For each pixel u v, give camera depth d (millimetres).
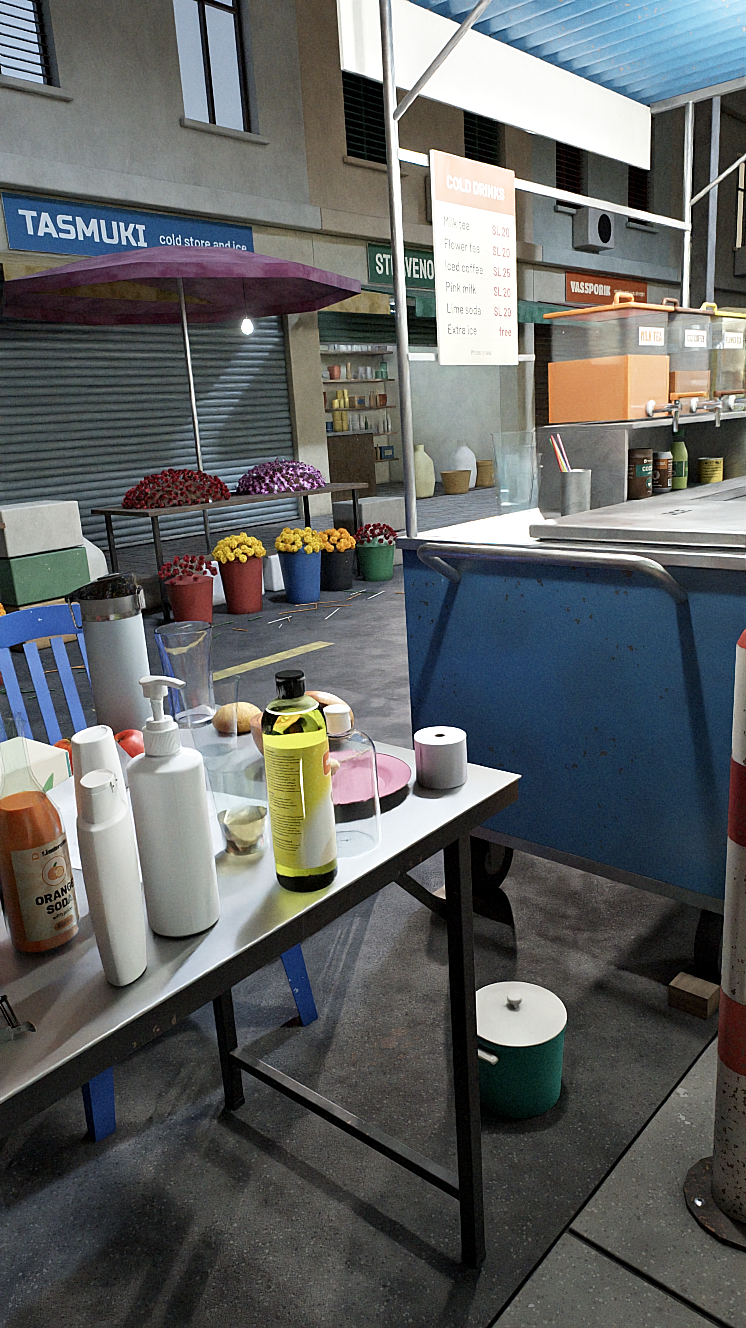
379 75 1913
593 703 1781
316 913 864
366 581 6694
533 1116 1538
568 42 2255
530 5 2056
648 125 2758
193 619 5473
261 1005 1877
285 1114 1577
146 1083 1673
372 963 1998
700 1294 1214
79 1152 1522
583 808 1857
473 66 2130
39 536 5106
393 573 6964
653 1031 1726
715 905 1708
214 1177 1454
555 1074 1538
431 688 2059
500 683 1923
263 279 6805
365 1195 1402
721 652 1582
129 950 738
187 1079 1677
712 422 2827
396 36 1934
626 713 1737
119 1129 1566
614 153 2637
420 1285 1252
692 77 2568
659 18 2165
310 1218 1368
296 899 866
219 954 783
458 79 2097
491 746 1981
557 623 1793
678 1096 1561
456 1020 1174
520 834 1986
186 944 802
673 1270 1250
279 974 1979
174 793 774
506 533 1967
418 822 1013
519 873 2345
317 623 5402
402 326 1881
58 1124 1587
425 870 2391
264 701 3939
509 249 2088
